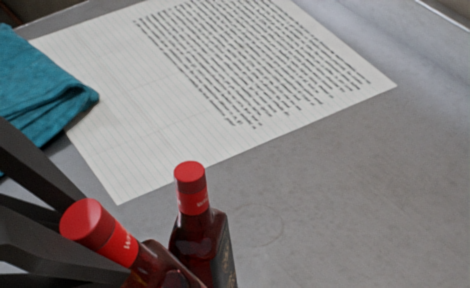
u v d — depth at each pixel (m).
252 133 0.872
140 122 0.895
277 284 0.728
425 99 0.896
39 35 1.024
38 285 0.357
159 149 0.862
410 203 0.789
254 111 0.897
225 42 0.991
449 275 0.725
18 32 1.031
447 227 0.765
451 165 0.822
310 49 0.972
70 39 1.014
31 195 0.824
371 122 0.875
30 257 0.325
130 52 0.987
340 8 1.030
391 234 0.762
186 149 0.860
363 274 0.731
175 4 1.056
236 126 0.881
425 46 0.941
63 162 0.856
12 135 0.369
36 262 0.328
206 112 0.901
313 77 0.934
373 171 0.822
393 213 0.781
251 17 1.026
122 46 0.997
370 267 0.736
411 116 0.878
